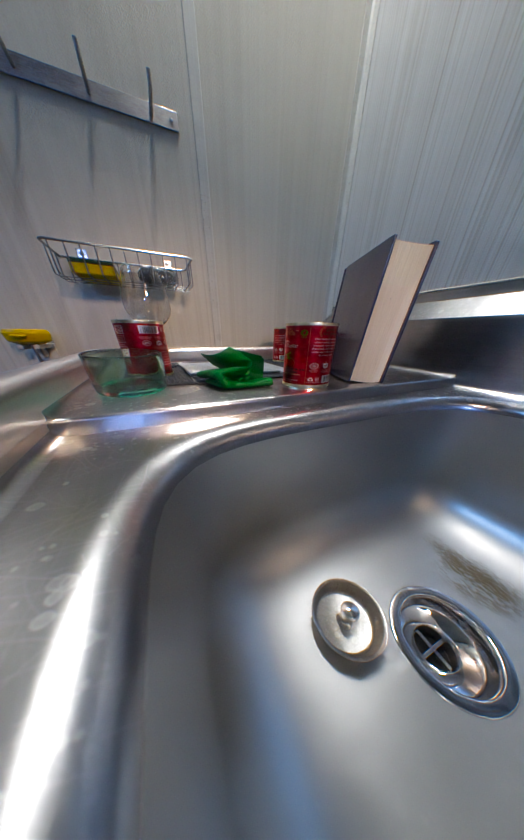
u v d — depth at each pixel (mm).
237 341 692
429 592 294
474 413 350
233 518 266
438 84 402
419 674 223
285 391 303
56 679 62
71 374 270
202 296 595
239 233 561
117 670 68
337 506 379
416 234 482
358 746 182
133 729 61
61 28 345
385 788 165
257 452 246
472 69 362
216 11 393
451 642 269
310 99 495
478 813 158
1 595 81
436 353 451
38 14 333
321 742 182
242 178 513
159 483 154
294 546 336
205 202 506
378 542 361
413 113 443
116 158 427
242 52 426
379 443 347
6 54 327
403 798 162
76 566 91
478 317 382
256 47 429
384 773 171
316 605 270
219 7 392
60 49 353
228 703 181
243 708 186
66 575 87
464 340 406
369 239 579
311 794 159
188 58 403
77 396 260
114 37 366
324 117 519
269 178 532
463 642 266
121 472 152
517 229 355
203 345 657
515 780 170
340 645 238
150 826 55
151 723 70
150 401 250
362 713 199
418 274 290
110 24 359
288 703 200
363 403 318
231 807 132
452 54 379
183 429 222
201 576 220
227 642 224
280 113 486
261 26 420
